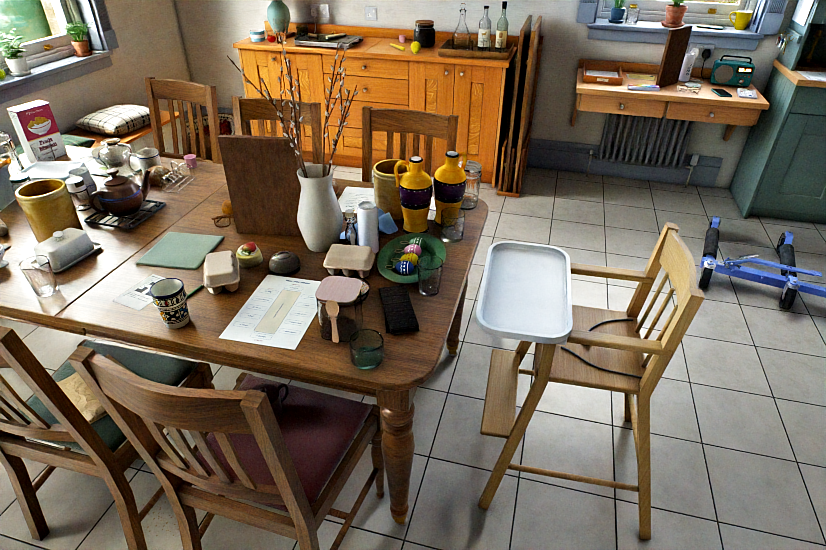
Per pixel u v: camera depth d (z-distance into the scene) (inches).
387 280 63.78
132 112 138.31
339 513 63.99
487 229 134.18
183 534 58.99
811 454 79.82
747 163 143.31
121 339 61.20
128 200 72.95
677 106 128.62
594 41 143.14
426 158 92.53
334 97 150.78
